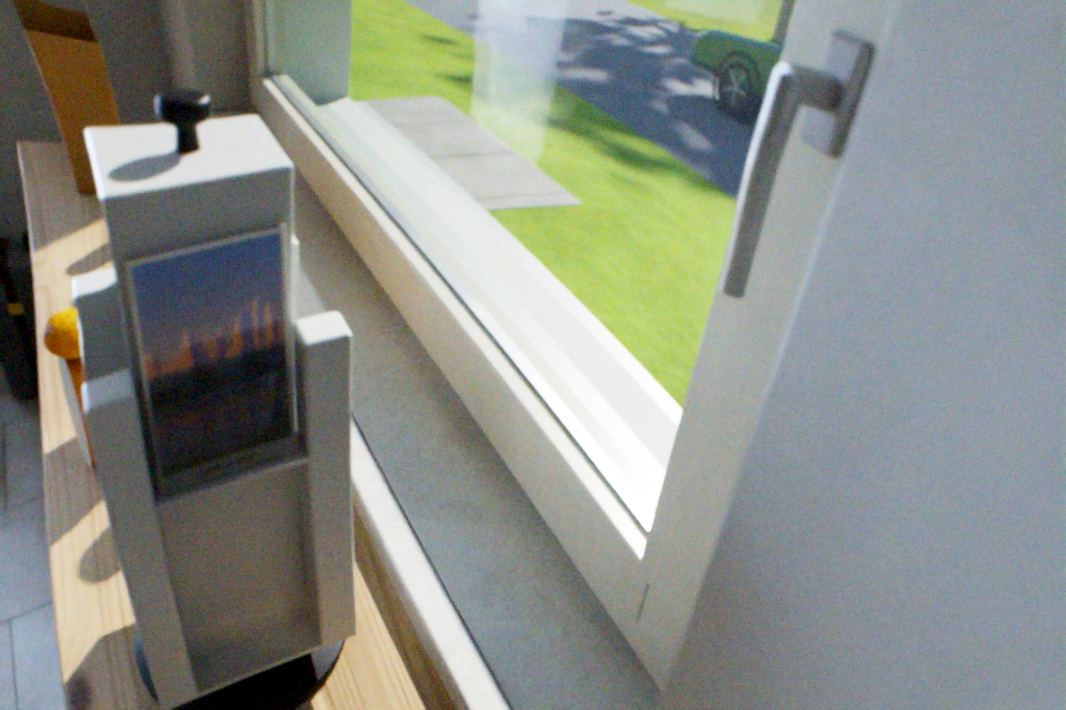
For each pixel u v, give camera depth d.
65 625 0.635
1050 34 0.179
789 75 0.333
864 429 0.297
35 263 0.978
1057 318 0.212
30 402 1.898
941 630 0.294
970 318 0.240
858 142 0.250
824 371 0.305
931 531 0.285
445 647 0.703
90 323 0.461
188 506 0.507
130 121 1.784
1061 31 0.177
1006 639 0.269
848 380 0.296
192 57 1.355
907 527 0.294
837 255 0.279
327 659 0.682
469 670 0.695
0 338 1.732
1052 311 0.212
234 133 0.412
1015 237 0.214
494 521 0.811
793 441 0.332
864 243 0.266
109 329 0.475
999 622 0.270
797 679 0.375
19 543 1.604
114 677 0.621
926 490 0.281
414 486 0.814
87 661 0.621
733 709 0.424
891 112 0.233
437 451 0.856
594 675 0.725
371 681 0.691
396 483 0.811
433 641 0.705
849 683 0.346
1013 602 0.262
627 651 0.751
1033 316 0.219
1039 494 0.240
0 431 1.802
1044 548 0.244
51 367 0.841
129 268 0.360
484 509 0.818
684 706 0.463
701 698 0.447
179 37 1.437
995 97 0.199
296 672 0.664
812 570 0.346
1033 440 0.235
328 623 0.633
